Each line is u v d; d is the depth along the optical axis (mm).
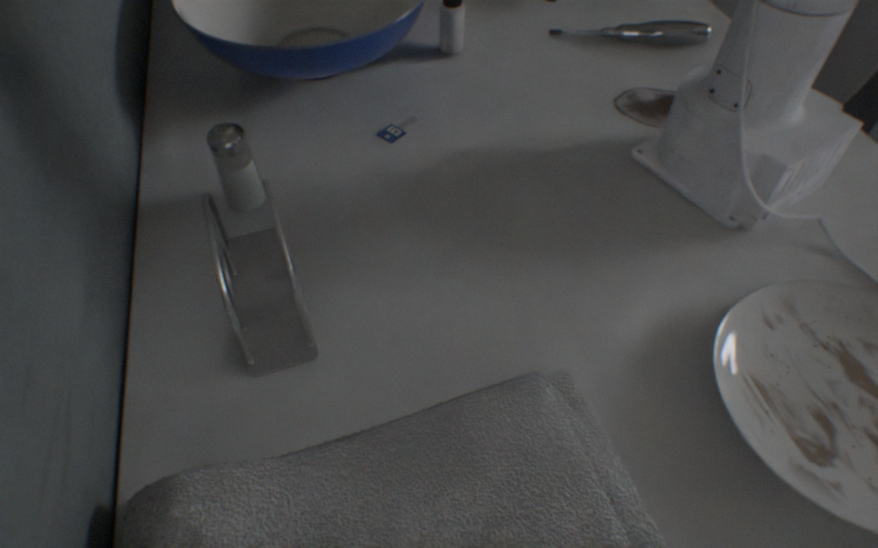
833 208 561
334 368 459
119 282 497
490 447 392
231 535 346
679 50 740
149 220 564
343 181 595
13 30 395
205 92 697
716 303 493
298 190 588
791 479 381
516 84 698
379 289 507
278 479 382
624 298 498
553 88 692
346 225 556
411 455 393
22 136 378
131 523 360
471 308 493
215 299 503
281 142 636
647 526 366
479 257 529
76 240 428
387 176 599
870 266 516
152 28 794
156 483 371
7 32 386
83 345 405
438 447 395
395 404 439
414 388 447
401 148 627
